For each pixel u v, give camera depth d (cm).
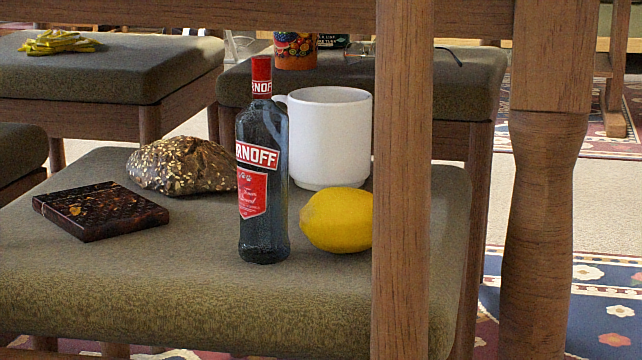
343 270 73.1
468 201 94.0
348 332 68.0
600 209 236.5
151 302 70.5
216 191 89.8
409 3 54.9
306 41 147.8
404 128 57.7
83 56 159.8
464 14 86.7
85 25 345.3
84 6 94.2
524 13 83.2
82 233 77.8
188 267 73.5
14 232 80.6
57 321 72.1
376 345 64.2
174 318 70.2
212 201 88.5
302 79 144.4
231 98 147.0
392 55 56.3
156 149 91.8
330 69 149.9
